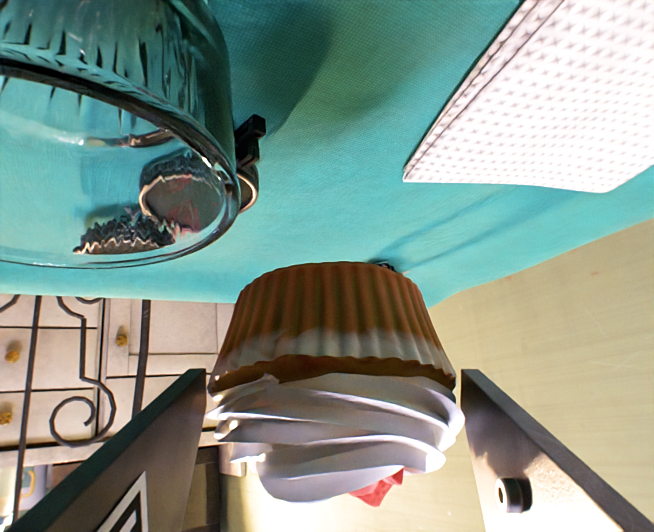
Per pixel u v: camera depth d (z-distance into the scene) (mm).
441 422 95
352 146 209
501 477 87
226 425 111
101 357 1285
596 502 55
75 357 1214
